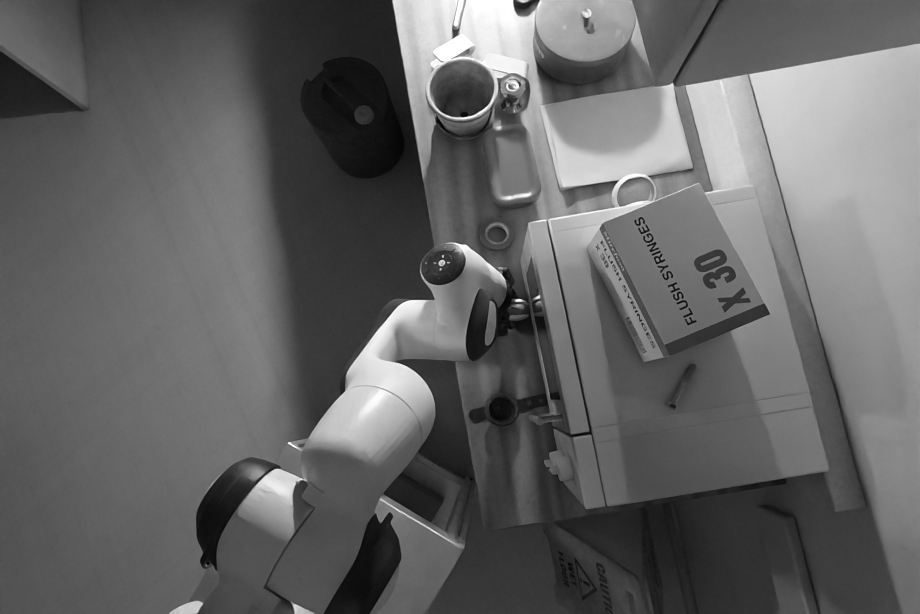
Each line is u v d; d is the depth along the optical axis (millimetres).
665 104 1175
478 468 1100
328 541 544
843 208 773
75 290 2158
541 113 1197
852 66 709
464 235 1168
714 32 472
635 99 1183
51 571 2010
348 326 2075
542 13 1135
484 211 1173
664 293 728
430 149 1200
